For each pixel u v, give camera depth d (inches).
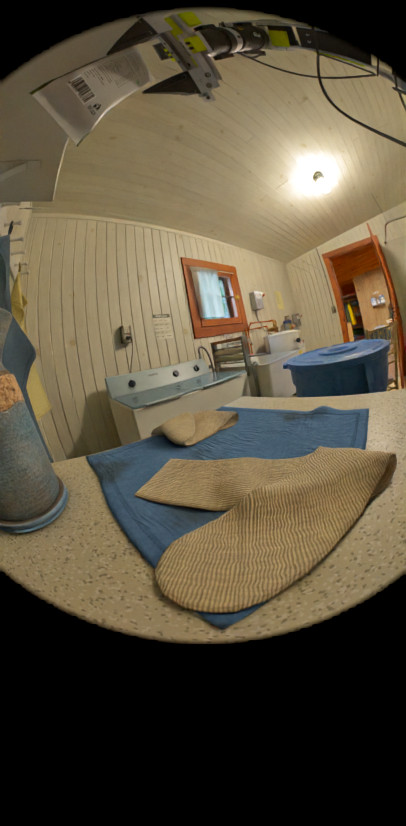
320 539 2.09
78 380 41.61
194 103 24.06
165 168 42.10
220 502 4.67
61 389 38.27
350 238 93.07
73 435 37.08
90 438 39.64
